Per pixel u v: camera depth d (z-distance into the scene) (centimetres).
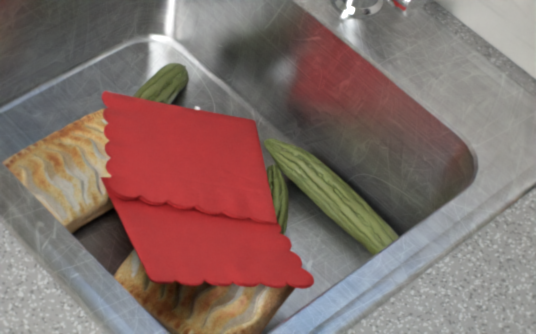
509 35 128.4
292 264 122.4
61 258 106.9
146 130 131.5
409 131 126.8
